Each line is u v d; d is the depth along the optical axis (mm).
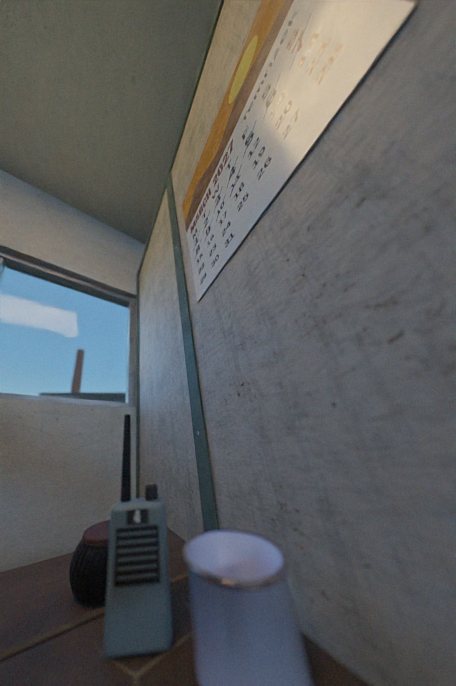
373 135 160
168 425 495
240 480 255
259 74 295
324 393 174
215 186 385
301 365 196
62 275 910
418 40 141
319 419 176
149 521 169
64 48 659
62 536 555
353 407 154
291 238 221
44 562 279
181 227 547
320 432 174
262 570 165
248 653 103
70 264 921
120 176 967
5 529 504
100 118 799
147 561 157
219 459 299
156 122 817
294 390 200
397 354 135
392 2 154
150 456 601
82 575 194
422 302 127
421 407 123
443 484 113
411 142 139
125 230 1198
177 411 454
